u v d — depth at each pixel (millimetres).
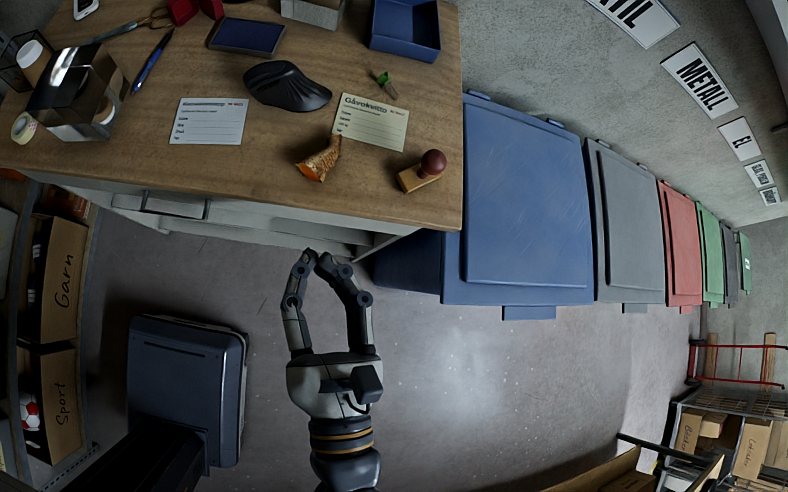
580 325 1620
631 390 1691
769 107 397
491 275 560
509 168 620
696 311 2181
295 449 1102
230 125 357
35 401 606
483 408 1361
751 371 1398
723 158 737
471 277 548
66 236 785
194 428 797
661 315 1925
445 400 1319
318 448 213
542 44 577
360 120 407
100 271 1000
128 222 1077
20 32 365
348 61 423
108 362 938
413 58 453
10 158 242
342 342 1250
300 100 373
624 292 687
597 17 452
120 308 1005
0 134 234
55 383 652
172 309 1079
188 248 1143
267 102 369
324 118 396
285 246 1148
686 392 1970
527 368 1467
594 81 645
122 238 1058
